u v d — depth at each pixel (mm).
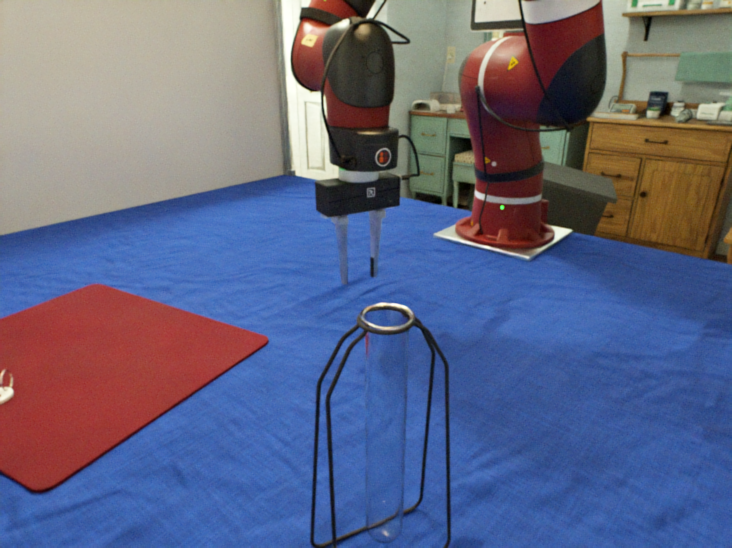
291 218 1283
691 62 3050
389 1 3472
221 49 1452
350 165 697
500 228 1088
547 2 743
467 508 475
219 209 1354
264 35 1544
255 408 605
